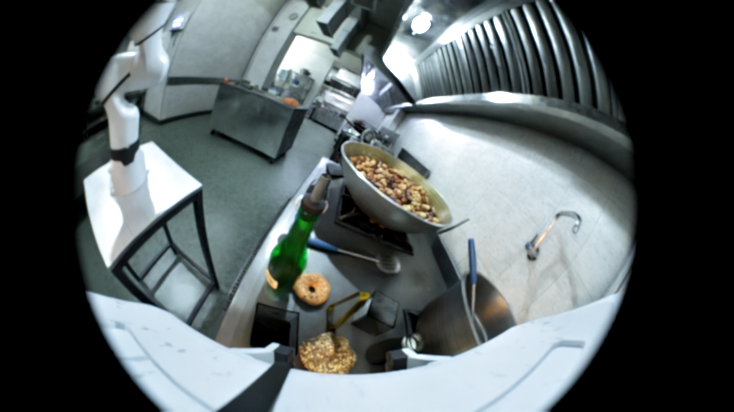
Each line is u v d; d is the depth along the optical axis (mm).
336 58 3976
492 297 381
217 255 887
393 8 1427
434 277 650
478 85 681
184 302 490
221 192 1321
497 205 618
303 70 3807
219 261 866
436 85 1213
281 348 65
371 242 637
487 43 398
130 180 141
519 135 552
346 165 581
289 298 310
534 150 449
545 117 305
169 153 1103
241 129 1909
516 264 412
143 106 825
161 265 504
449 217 682
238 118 1820
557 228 279
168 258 578
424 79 1394
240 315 218
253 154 2176
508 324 281
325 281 369
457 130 1153
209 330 487
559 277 205
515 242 457
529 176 467
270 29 2058
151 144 281
